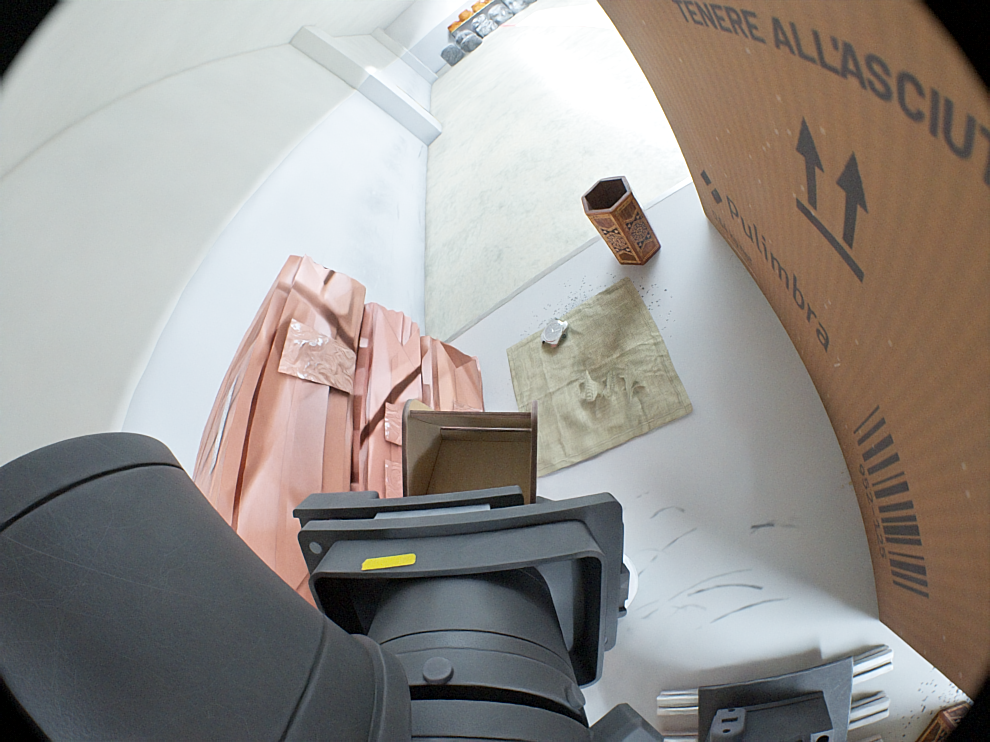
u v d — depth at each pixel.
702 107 0.175
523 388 0.483
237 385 0.273
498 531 0.098
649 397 0.357
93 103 0.595
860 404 0.149
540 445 0.431
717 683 0.196
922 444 0.080
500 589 0.078
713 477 0.284
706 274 0.355
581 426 0.401
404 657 0.054
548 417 0.438
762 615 0.201
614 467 0.358
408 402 0.153
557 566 0.101
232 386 0.304
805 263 0.164
